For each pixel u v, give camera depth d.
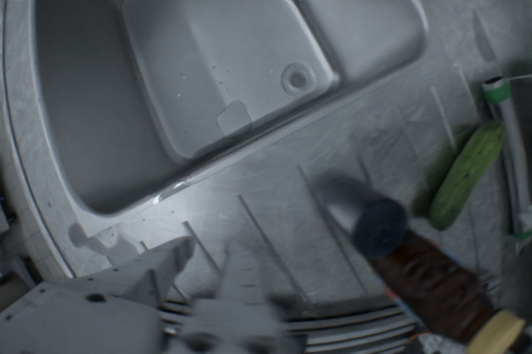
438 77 0.236
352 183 0.190
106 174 0.260
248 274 0.063
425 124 0.233
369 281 0.224
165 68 0.523
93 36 0.341
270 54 0.560
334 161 0.218
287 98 0.565
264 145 0.210
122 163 0.312
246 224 0.207
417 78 0.232
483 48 0.251
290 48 0.566
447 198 0.205
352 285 0.221
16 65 0.164
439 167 0.235
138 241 0.192
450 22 0.242
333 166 0.218
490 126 0.210
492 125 0.209
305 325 0.202
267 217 0.210
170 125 0.524
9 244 0.804
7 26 0.156
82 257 0.179
